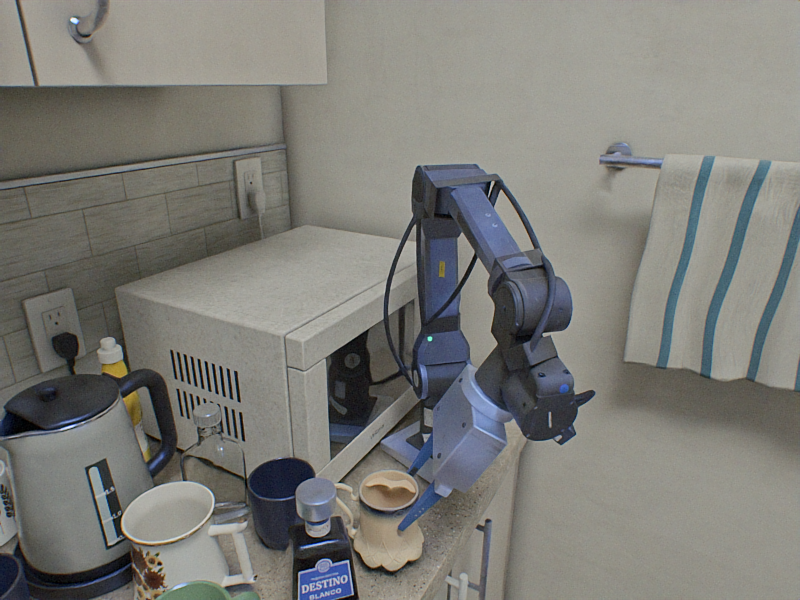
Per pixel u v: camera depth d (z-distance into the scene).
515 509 1.220
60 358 0.844
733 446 0.946
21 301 0.787
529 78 0.913
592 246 0.952
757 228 0.749
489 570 1.122
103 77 0.499
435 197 0.685
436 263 0.799
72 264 0.841
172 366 0.820
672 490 1.026
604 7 0.829
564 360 1.047
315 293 0.812
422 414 0.864
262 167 1.151
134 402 0.788
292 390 0.707
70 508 0.617
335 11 1.044
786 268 0.751
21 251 0.774
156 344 0.822
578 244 0.963
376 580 0.672
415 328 0.943
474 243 0.620
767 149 0.788
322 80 0.763
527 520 1.214
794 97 0.754
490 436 0.559
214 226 1.069
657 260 0.823
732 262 0.780
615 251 0.936
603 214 0.926
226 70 0.617
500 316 0.552
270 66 0.674
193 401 0.823
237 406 0.774
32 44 0.444
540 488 1.169
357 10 1.022
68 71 0.472
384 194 1.122
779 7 0.732
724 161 0.748
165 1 0.537
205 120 1.012
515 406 0.532
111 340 0.765
